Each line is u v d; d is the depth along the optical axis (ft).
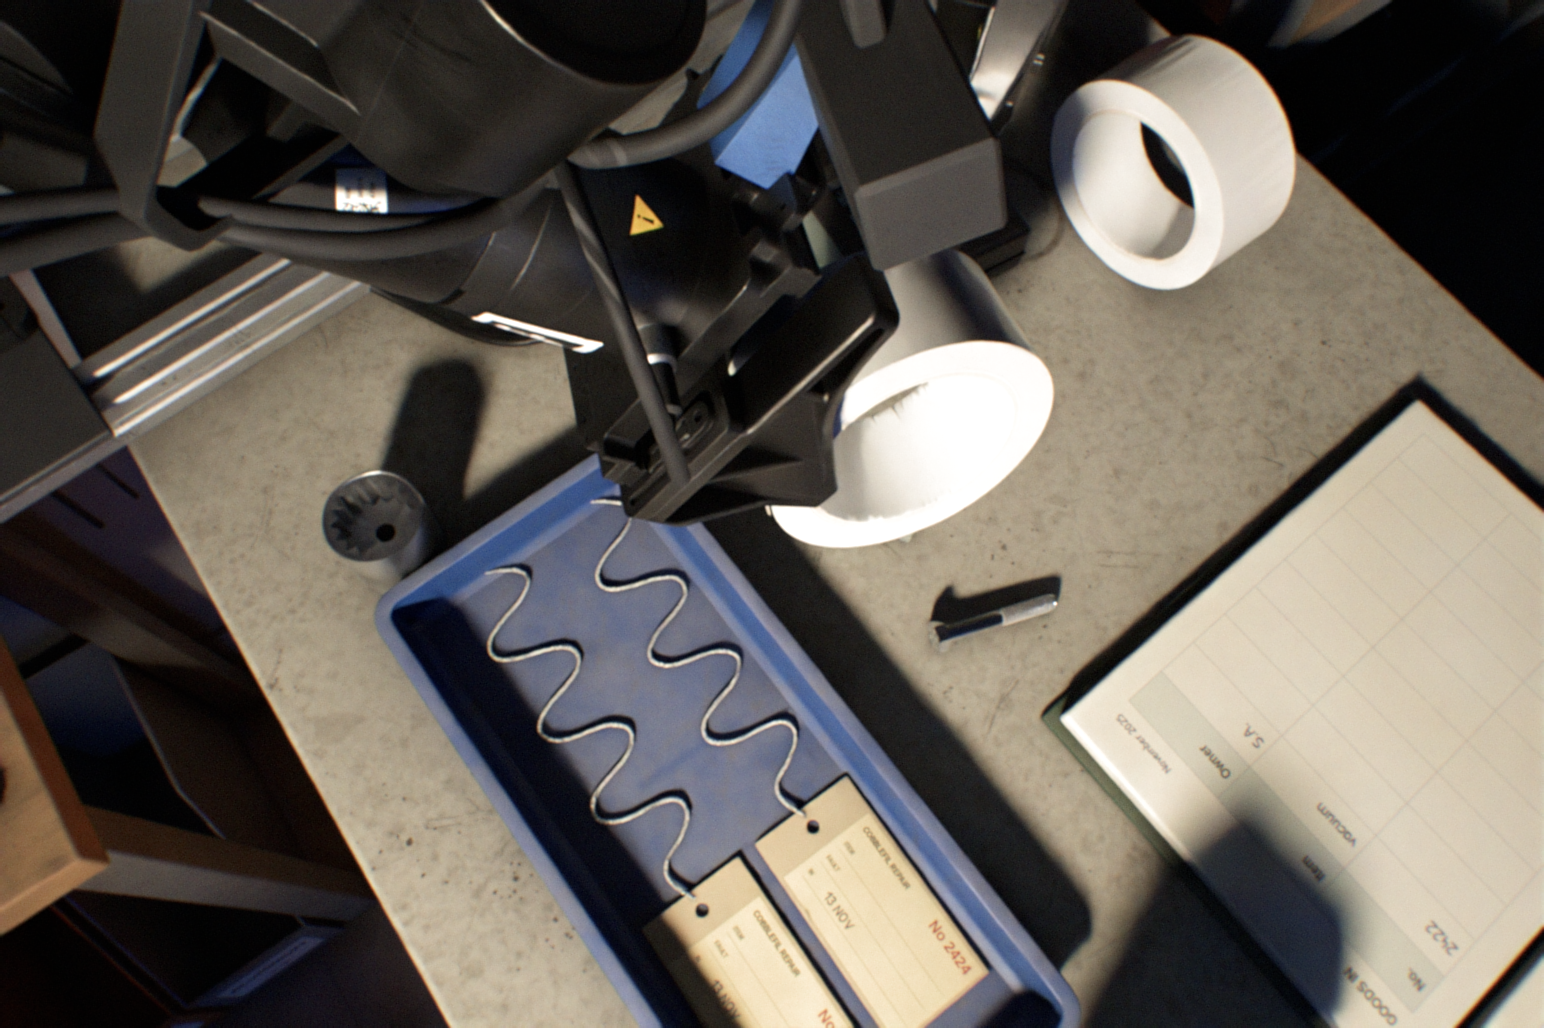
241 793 4.142
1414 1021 1.408
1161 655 1.583
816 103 0.775
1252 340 1.837
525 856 1.491
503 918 1.460
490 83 0.601
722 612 1.617
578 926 1.383
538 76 0.591
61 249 0.617
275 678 1.572
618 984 1.359
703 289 0.920
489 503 1.683
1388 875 1.476
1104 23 2.096
